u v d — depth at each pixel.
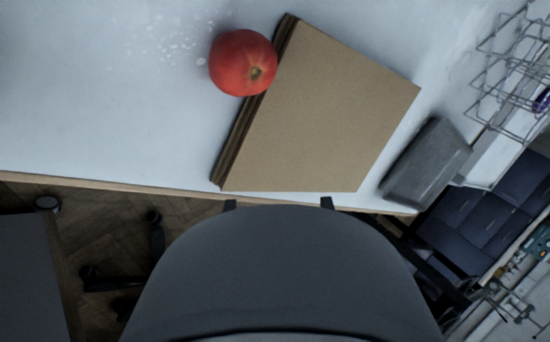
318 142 0.461
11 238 1.008
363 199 0.713
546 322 3.457
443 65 0.593
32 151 0.281
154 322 0.064
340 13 0.391
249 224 0.084
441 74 0.607
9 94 0.250
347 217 0.093
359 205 0.718
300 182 0.490
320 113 0.428
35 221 1.094
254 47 0.289
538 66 0.935
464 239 3.484
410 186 0.825
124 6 0.261
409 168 0.759
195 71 0.326
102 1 0.251
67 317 0.866
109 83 0.286
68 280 0.955
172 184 0.388
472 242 3.434
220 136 0.390
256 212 0.090
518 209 3.223
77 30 0.252
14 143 0.270
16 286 0.890
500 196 3.333
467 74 0.666
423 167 0.805
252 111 0.373
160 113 0.329
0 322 0.803
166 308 0.066
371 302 0.064
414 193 0.870
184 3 0.285
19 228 1.048
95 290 1.457
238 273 0.068
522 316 3.315
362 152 0.545
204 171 0.406
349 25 0.409
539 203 3.126
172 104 0.332
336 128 0.467
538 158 3.179
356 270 0.071
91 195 1.313
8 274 0.910
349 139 0.501
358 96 0.455
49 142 0.285
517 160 3.285
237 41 0.285
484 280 3.303
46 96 0.265
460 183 1.035
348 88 0.433
